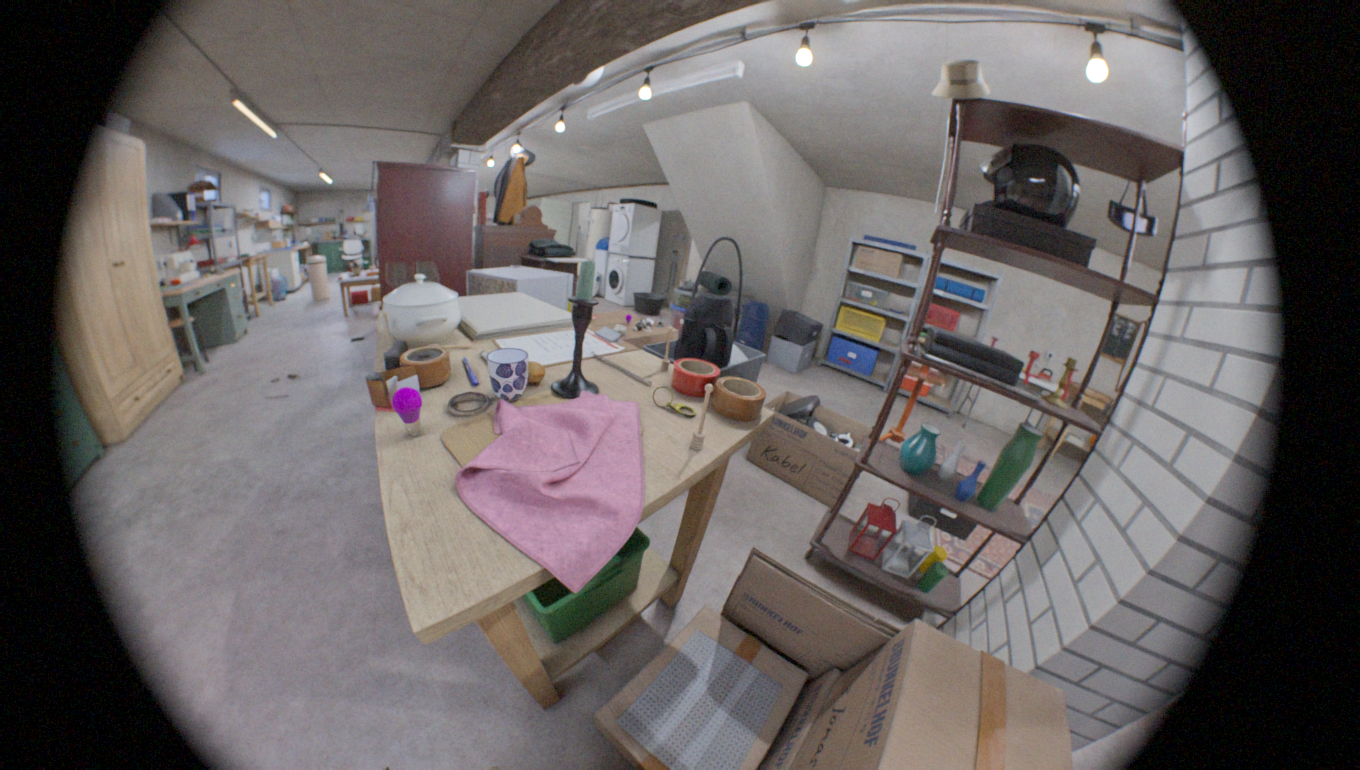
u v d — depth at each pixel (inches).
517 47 47.42
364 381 67.39
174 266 32.70
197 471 21.60
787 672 19.88
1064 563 11.92
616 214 192.48
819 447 54.67
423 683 17.63
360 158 119.93
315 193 187.07
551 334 34.18
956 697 7.38
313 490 32.90
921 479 32.02
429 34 38.17
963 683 7.93
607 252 211.96
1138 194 11.13
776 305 145.53
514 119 75.29
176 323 33.81
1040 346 80.64
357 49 34.98
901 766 5.23
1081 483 13.88
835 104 59.61
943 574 28.58
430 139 109.34
